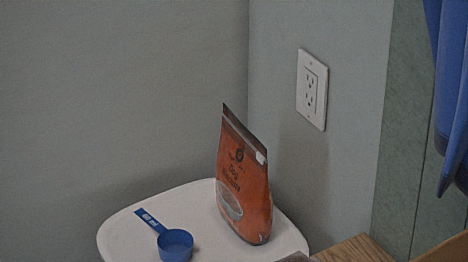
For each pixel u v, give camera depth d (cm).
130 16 154.3
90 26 151.2
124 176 170.6
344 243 153.3
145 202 169.9
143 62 160.3
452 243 110.9
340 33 146.6
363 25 141.1
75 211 168.5
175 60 163.7
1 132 152.0
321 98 155.2
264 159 151.7
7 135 152.9
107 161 166.8
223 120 160.9
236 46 169.4
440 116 113.2
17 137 154.1
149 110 166.1
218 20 164.4
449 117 111.8
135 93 162.7
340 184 160.1
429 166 136.1
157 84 164.2
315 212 169.8
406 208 144.0
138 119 165.8
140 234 164.0
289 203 176.6
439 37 110.6
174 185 178.2
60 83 153.5
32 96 151.8
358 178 155.0
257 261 159.2
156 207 169.3
